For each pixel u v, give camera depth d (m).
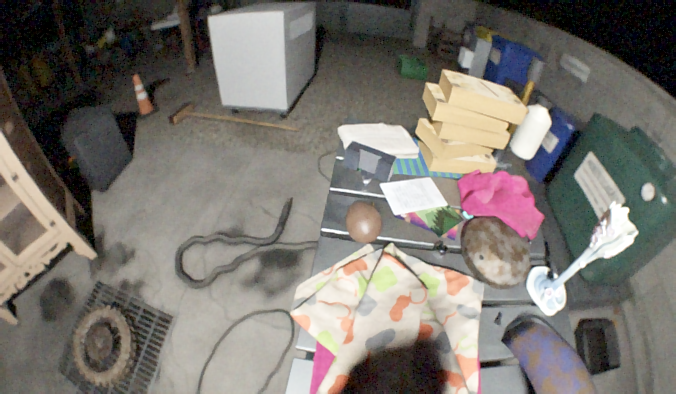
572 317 0.936
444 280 0.352
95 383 0.642
